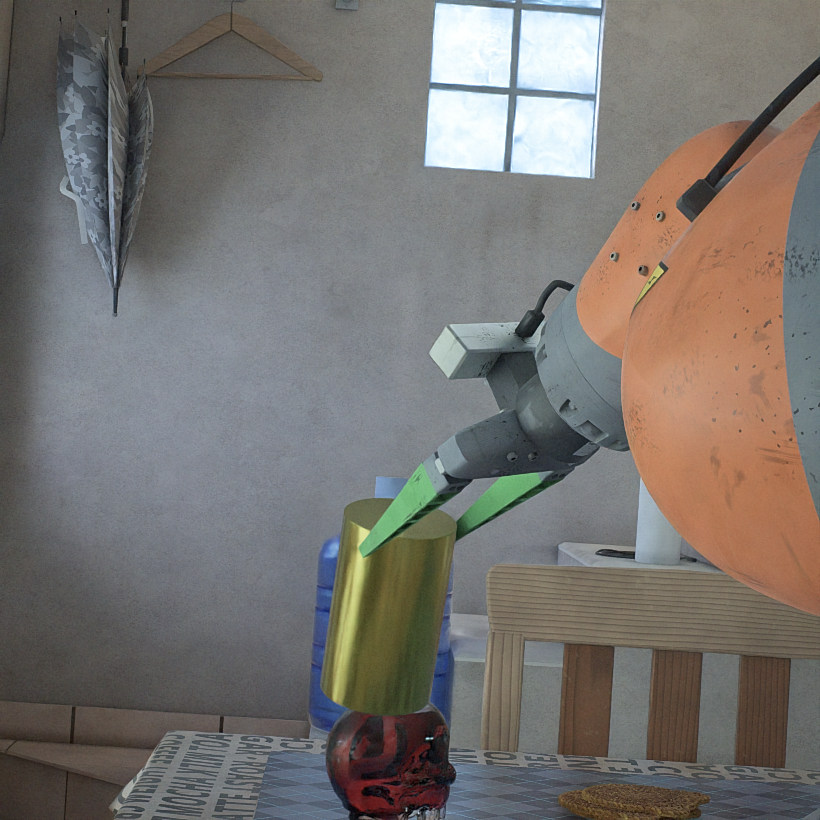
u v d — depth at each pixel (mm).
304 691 4339
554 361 1084
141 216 4339
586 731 2038
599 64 4410
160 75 4286
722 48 4379
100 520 4330
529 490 1219
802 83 673
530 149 4425
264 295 4345
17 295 4330
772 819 1690
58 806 4072
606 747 2037
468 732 3578
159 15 4345
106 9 4342
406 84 4359
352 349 4350
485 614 4352
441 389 4354
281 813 1574
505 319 4360
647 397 614
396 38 4359
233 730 4324
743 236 600
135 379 4335
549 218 4365
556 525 4358
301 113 4352
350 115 4355
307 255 4349
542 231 4364
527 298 4362
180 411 4337
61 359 4331
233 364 4342
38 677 4323
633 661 3588
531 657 3593
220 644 4335
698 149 1008
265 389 4343
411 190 4357
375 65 4357
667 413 604
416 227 4356
